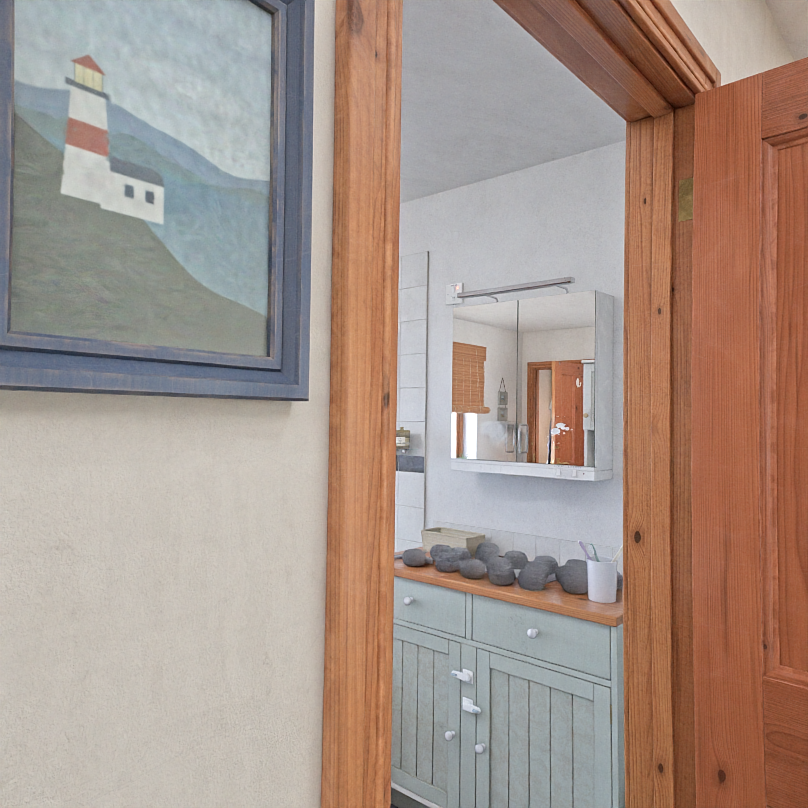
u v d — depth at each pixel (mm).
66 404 360
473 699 2126
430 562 2413
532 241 2549
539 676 1974
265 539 460
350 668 495
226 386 414
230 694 438
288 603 475
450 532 2750
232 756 439
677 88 1152
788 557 1053
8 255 328
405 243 2983
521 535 2527
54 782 356
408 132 2274
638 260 1258
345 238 499
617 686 1819
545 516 2473
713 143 1140
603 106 2078
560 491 2436
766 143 1088
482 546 2500
